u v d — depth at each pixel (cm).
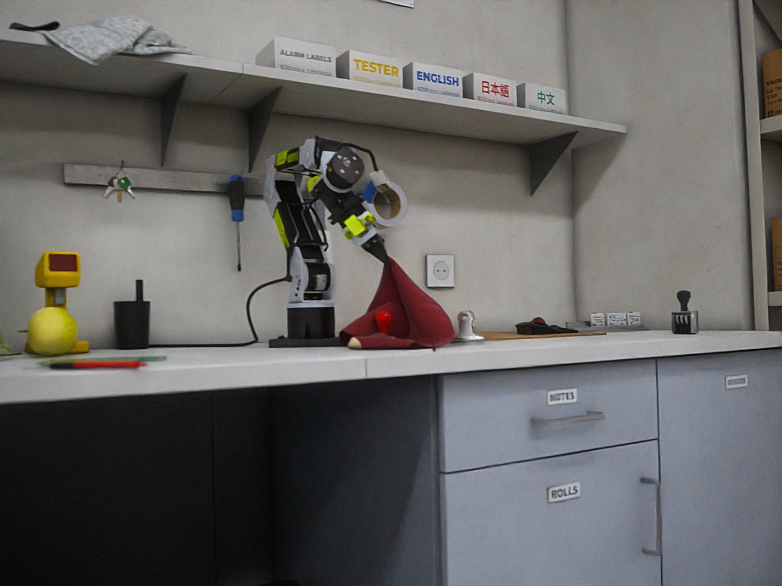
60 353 120.8
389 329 135.3
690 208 186.5
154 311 157.9
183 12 163.7
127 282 155.2
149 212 158.2
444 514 110.5
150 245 158.0
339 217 134.9
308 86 154.3
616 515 128.4
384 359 103.3
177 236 161.1
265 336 170.6
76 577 146.0
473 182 203.5
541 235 215.5
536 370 120.2
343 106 169.8
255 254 170.2
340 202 134.3
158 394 156.2
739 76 178.1
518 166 212.1
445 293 197.1
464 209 201.5
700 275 184.0
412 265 192.1
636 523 130.9
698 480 140.3
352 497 133.5
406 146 192.7
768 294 171.8
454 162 200.5
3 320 142.7
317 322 141.5
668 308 192.4
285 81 150.5
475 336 134.5
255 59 164.8
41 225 147.0
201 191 163.6
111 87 150.7
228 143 167.9
